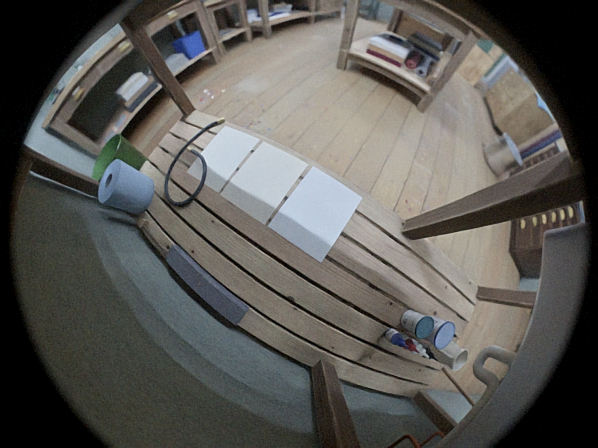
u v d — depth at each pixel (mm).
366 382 448
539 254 393
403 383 438
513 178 129
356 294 506
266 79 935
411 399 440
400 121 875
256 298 504
